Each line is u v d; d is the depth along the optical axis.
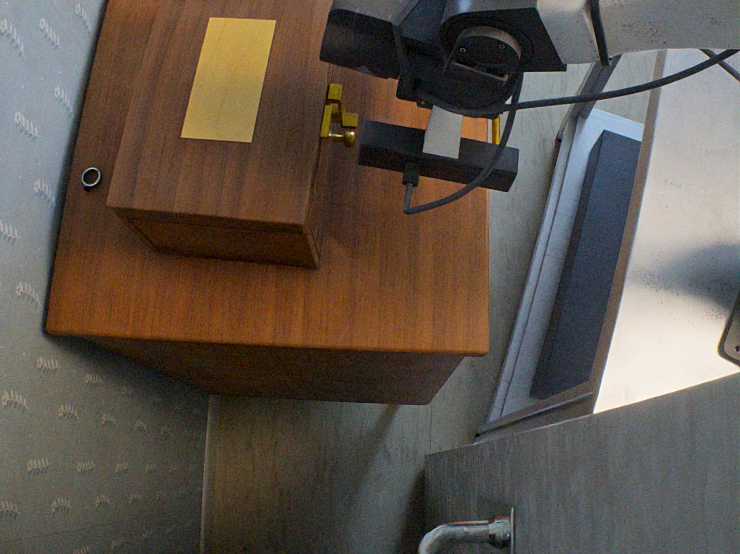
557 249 1.430
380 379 0.977
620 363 0.638
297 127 0.582
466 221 0.700
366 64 0.446
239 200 0.567
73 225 0.706
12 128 0.616
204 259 0.694
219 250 0.661
